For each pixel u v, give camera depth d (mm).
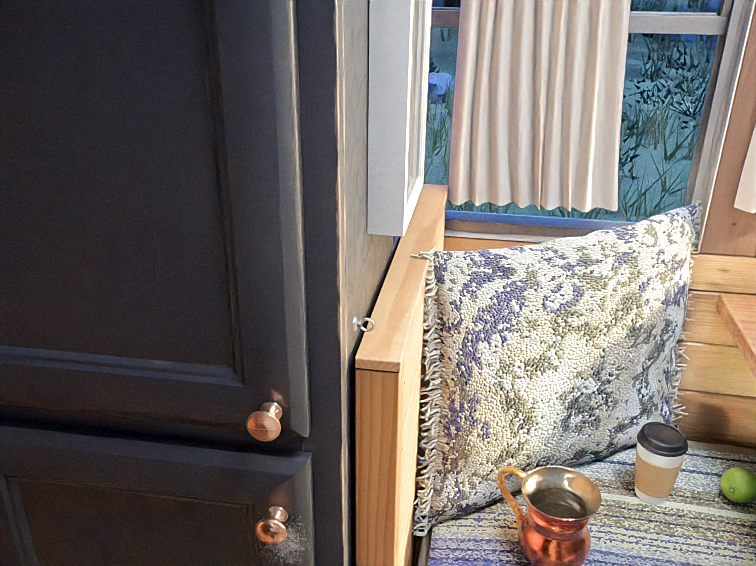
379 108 647
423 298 867
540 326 928
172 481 687
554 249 951
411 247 894
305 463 659
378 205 686
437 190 1103
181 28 514
